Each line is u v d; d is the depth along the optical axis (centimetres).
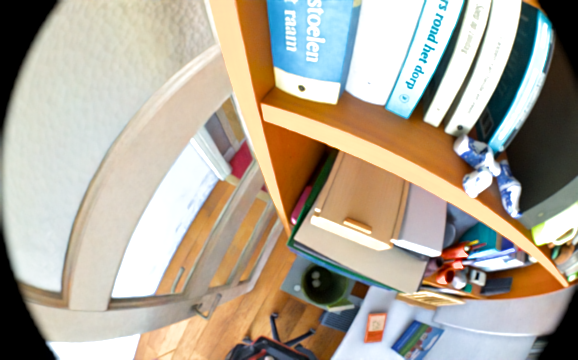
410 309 72.7
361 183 23.9
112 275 18.2
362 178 24.2
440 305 69.0
